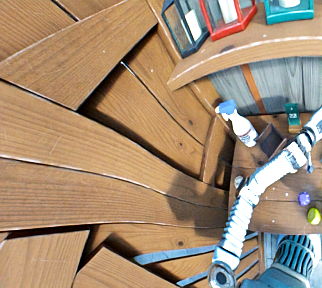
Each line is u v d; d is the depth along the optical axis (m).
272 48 0.195
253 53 0.196
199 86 0.394
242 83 0.577
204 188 0.413
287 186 0.590
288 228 0.515
